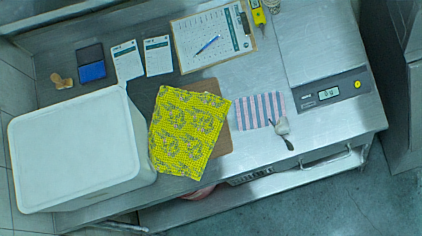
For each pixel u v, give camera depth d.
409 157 1.928
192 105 1.560
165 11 1.627
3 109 1.432
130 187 1.438
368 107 1.556
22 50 1.625
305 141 1.533
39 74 1.602
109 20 1.577
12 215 1.344
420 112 1.589
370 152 2.397
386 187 2.354
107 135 1.342
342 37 1.518
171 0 1.582
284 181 2.146
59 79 1.532
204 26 1.627
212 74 1.592
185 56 1.603
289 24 1.532
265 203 2.346
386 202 2.337
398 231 2.304
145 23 1.640
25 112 1.545
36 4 1.134
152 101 1.574
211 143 1.530
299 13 1.541
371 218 2.320
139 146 1.380
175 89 1.571
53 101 1.579
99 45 1.620
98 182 1.311
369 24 1.850
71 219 1.487
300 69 1.496
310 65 1.498
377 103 1.558
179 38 1.619
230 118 1.555
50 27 1.531
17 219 1.361
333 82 1.506
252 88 1.578
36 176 1.318
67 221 1.486
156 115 1.558
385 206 2.333
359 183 2.361
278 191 2.136
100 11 1.541
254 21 1.610
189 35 1.621
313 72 1.492
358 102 1.560
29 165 1.325
